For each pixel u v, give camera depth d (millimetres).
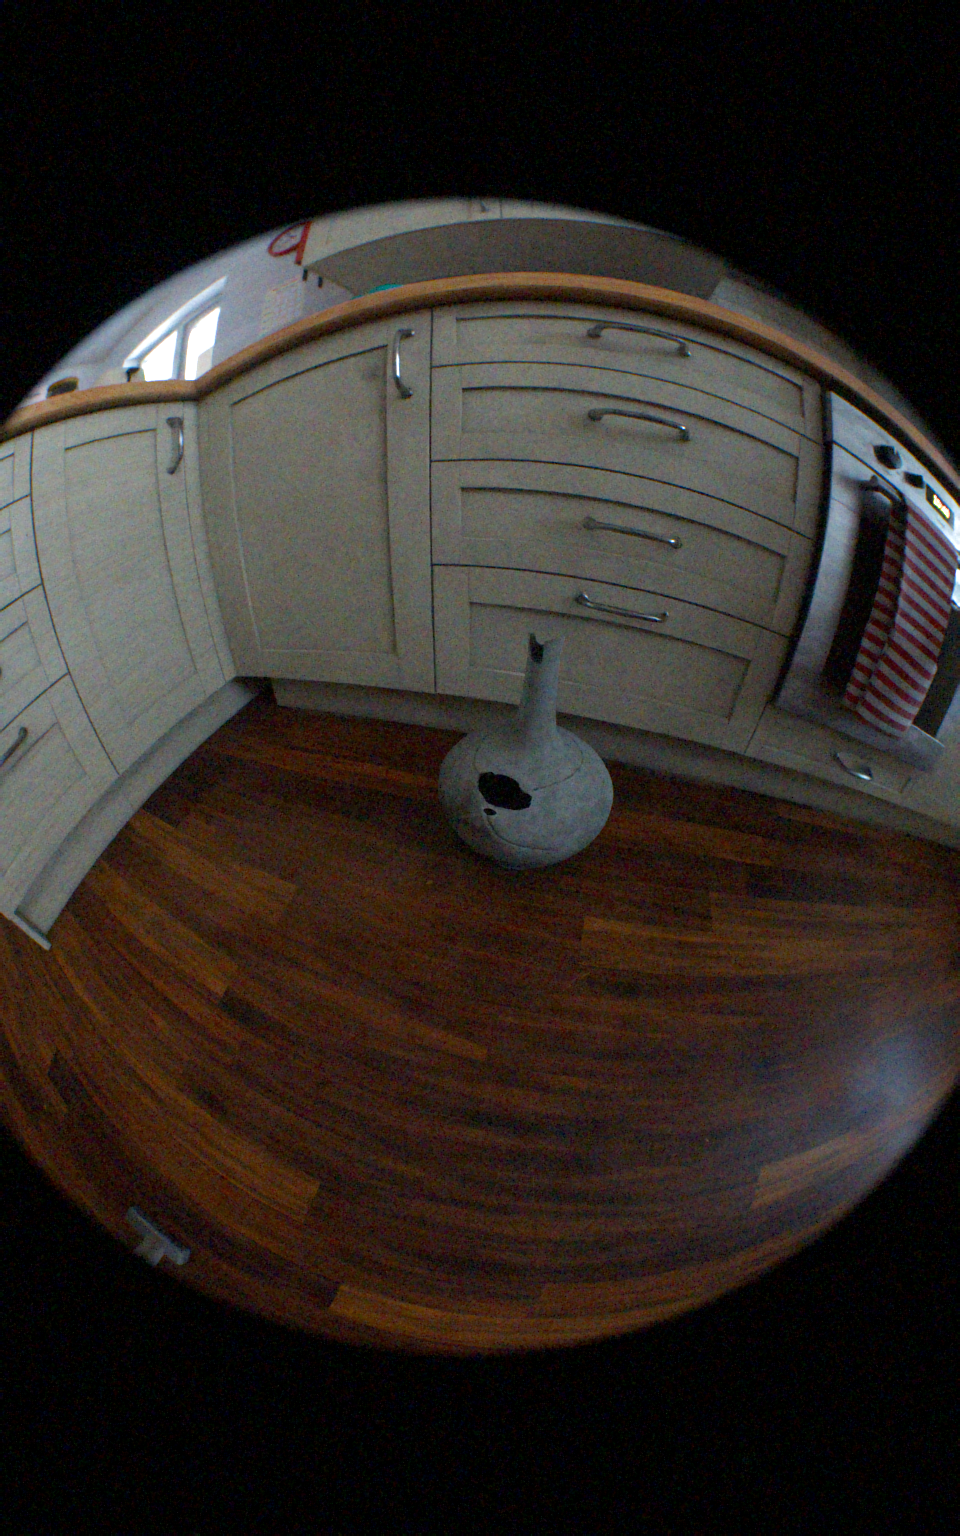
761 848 549
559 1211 176
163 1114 201
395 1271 103
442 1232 159
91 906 410
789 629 395
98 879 457
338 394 336
